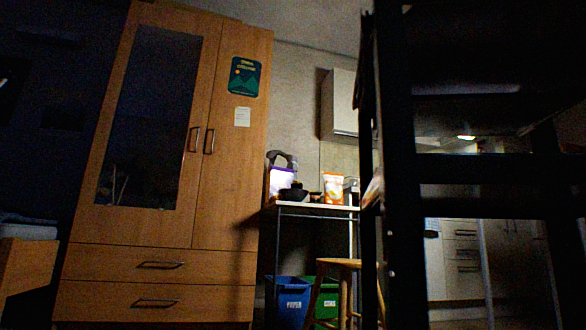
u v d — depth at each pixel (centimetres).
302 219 236.4
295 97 265.0
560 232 84.8
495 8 58.2
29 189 188.2
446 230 203.9
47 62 212.6
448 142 278.1
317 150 256.9
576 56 70.3
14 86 201.6
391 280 40.4
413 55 75.4
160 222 150.4
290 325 146.2
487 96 76.3
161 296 141.5
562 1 54.8
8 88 200.0
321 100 269.3
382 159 46.3
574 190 59.2
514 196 69.2
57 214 189.2
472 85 87.3
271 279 164.8
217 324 149.5
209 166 165.4
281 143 249.0
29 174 190.4
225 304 148.7
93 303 132.6
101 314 132.4
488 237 213.2
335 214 189.2
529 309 214.7
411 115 46.6
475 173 42.4
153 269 143.7
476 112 84.1
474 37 67.1
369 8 231.8
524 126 91.3
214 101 176.6
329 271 205.6
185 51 179.6
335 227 205.0
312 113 265.5
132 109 161.2
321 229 230.9
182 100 170.7
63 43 217.2
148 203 150.8
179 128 165.9
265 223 227.2
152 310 138.8
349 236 182.4
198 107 172.7
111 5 239.1
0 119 193.5
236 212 162.8
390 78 49.2
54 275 135.1
